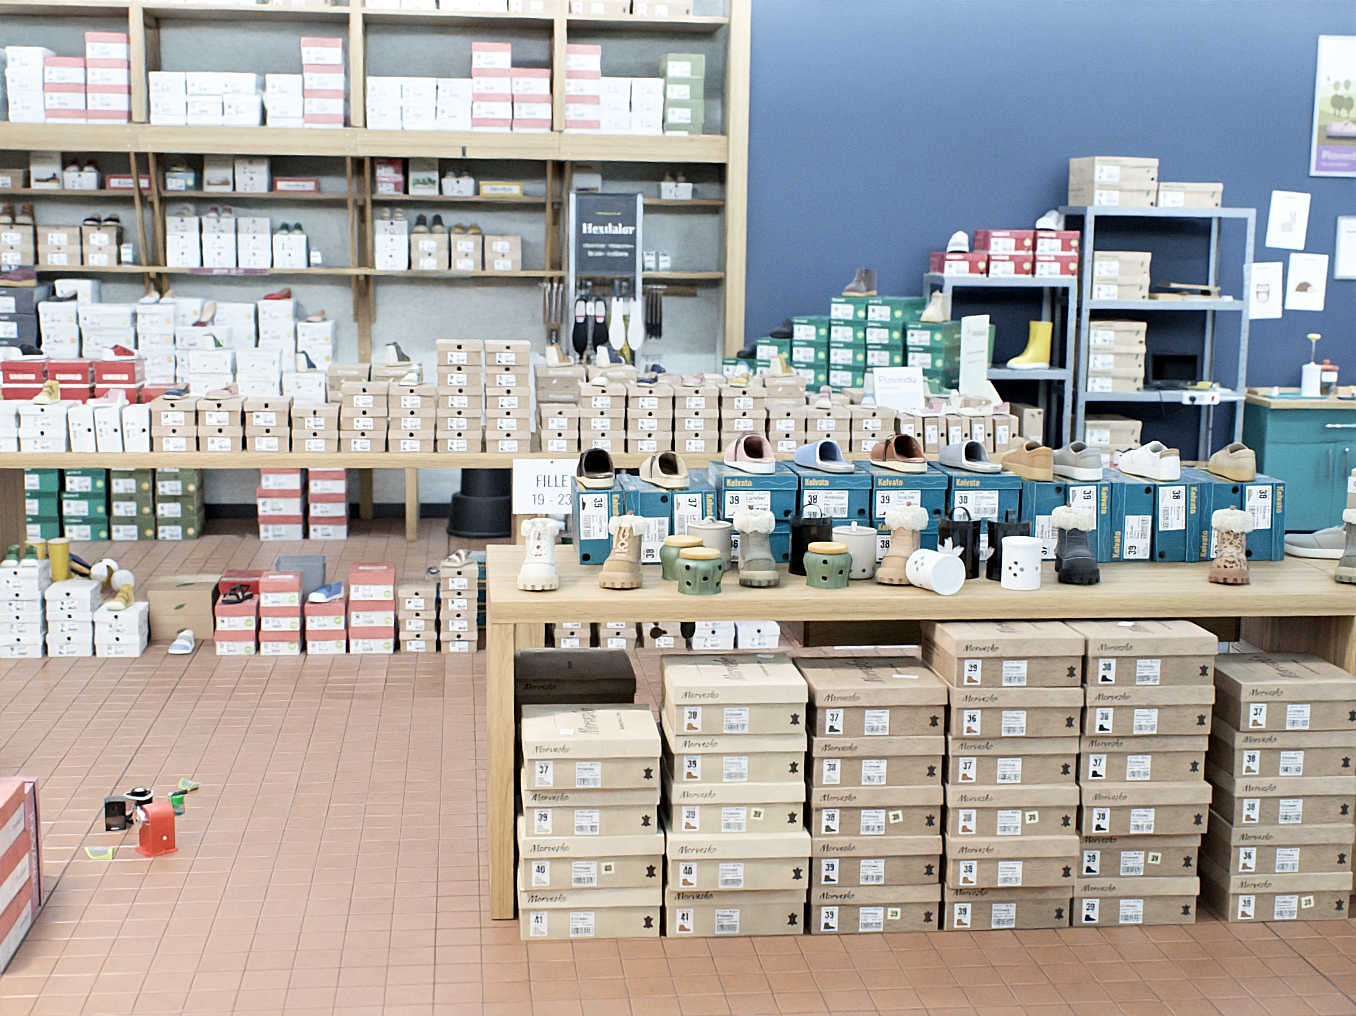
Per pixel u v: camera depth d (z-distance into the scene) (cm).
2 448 706.4
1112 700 451.2
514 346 719.2
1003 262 966.8
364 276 1014.0
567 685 496.4
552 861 443.8
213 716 641.6
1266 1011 413.6
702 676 449.4
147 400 752.4
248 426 714.9
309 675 700.3
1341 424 999.8
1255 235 1027.9
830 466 503.0
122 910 462.8
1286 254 1031.5
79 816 533.9
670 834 446.4
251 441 715.9
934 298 929.6
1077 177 988.4
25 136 951.6
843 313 938.7
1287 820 464.9
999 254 965.7
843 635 503.4
